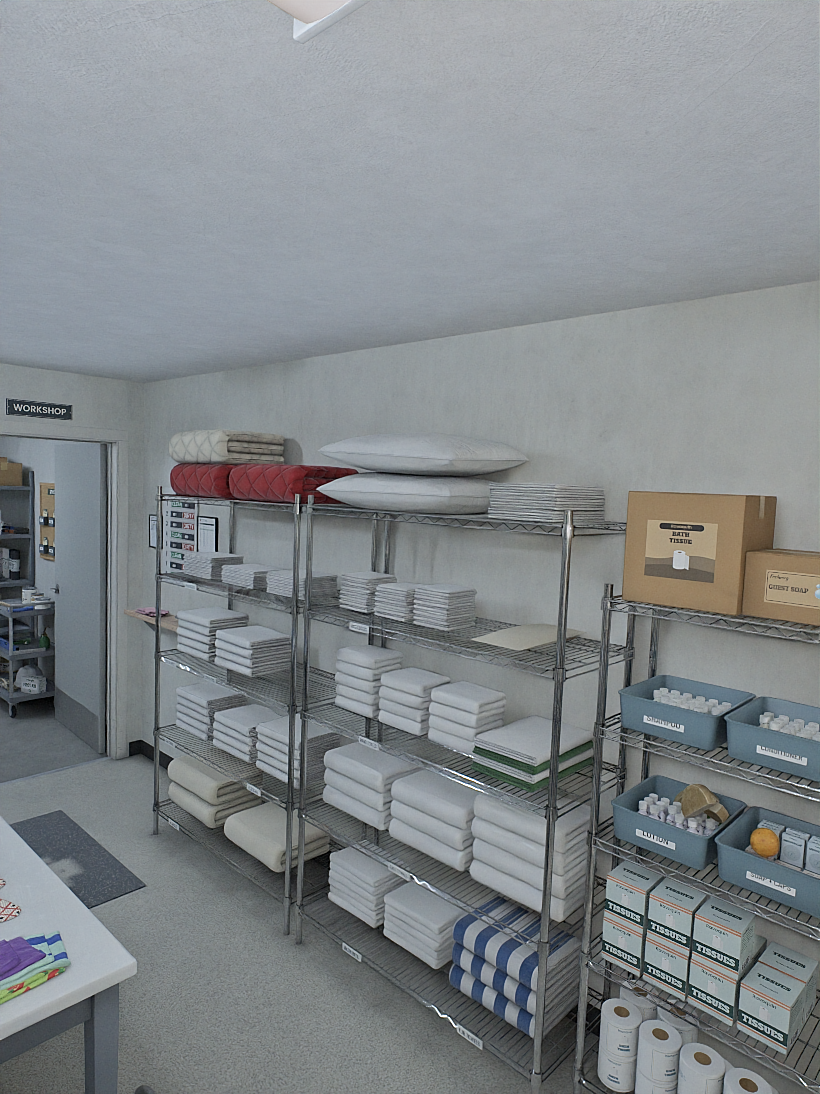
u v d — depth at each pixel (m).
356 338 2.897
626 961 1.990
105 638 4.641
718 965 1.814
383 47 0.962
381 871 2.760
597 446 2.364
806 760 1.658
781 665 1.994
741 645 2.067
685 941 1.873
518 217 1.543
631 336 2.269
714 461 2.103
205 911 3.042
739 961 1.780
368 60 0.992
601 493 2.243
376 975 2.687
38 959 1.349
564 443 2.450
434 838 2.475
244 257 1.896
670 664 2.215
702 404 2.122
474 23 0.905
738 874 1.774
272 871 3.373
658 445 2.220
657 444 2.222
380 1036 2.391
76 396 4.255
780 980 1.789
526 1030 2.195
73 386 4.237
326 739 3.089
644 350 2.241
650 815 2.037
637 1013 2.048
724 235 1.602
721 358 2.080
